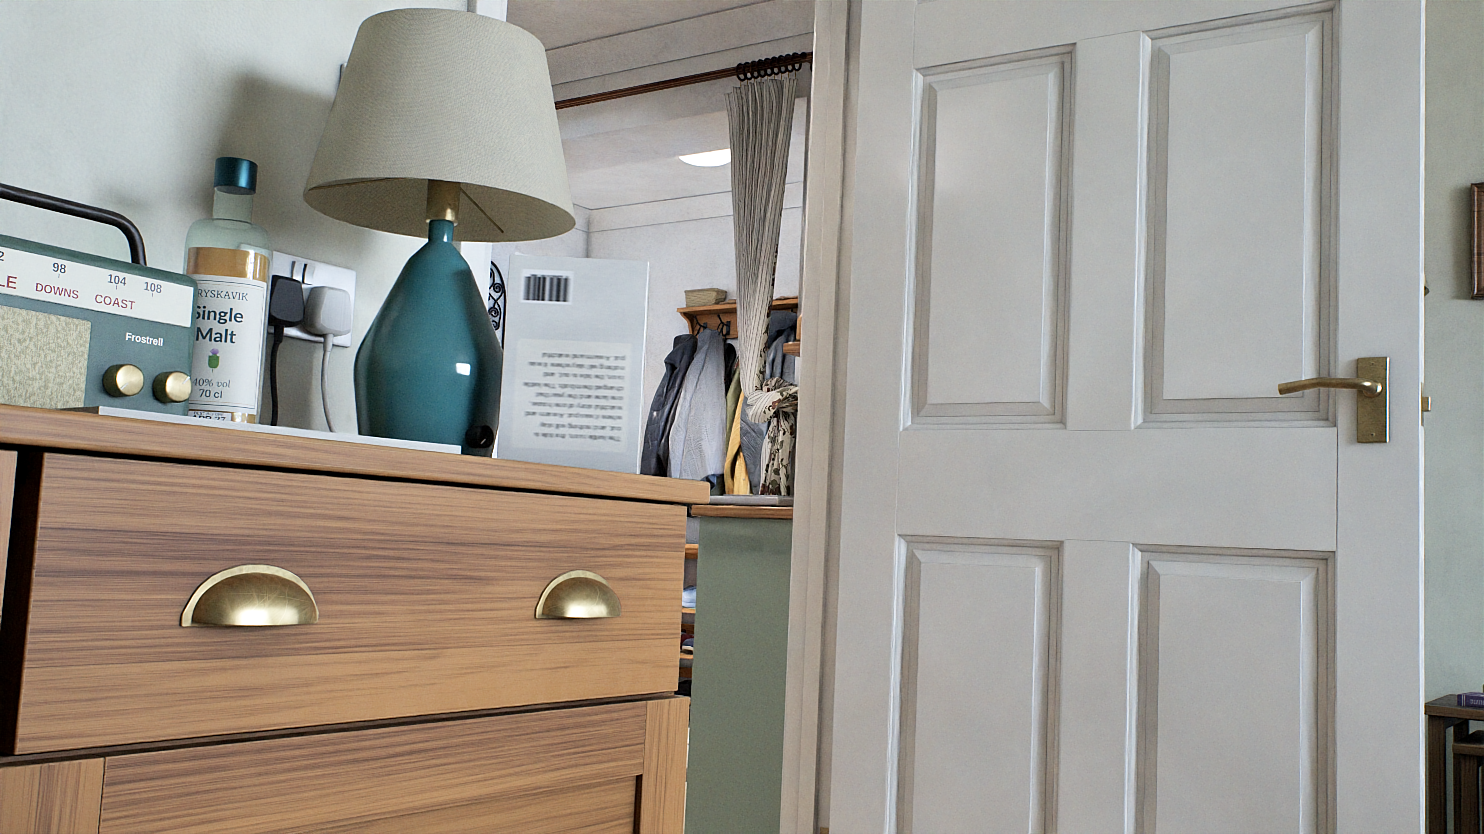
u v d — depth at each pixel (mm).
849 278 2470
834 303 2469
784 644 2647
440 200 1340
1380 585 1911
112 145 1308
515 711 1133
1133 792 2070
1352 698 1916
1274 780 1961
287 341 1463
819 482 2447
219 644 896
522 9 4393
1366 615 1917
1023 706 2169
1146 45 2178
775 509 2676
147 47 1339
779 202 4093
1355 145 1989
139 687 851
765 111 4125
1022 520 2199
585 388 1271
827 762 2393
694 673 2760
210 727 890
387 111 1250
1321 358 1996
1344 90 2005
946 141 2345
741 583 2718
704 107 4438
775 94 4116
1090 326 2173
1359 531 1933
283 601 907
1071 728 2122
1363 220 1973
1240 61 2093
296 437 941
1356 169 1985
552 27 4535
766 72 4195
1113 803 2077
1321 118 2030
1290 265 2022
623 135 4702
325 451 959
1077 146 2215
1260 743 1976
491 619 1095
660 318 6776
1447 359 3137
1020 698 2173
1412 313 1926
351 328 1495
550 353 1274
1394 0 1982
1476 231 3115
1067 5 2250
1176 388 2092
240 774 908
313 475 959
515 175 1263
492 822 1104
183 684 875
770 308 4088
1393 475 1917
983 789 2190
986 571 2226
